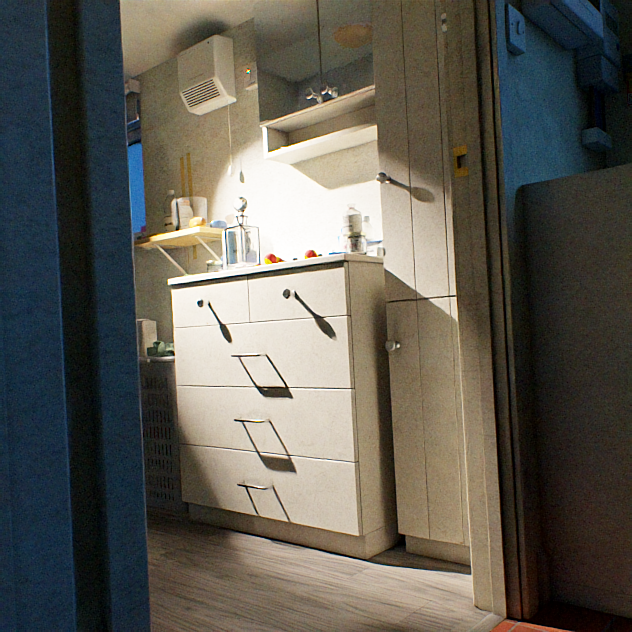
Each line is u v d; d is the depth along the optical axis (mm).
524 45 1516
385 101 1839
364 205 2258
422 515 1794
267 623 1463
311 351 1905
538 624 1392
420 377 1788
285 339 1971
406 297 1810
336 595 1597
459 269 1488
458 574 1691
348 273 1834
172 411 2430
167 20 2694
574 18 1607
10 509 567
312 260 1884
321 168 2378
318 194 2390
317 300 1886
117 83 698
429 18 1744
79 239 673
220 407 2168
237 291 2101
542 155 1632
